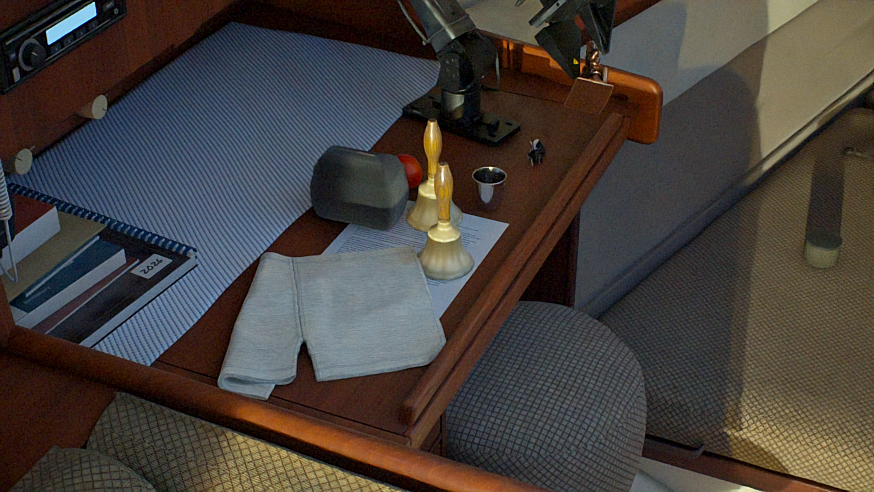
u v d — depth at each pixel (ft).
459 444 5.866
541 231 5.994
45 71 5.232
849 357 7.143
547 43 6.136
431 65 7.547
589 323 6.493
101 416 4.779
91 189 6.421
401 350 5.343
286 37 7.874
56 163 6.634
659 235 8.040
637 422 6.111
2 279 5.444
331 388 5.171
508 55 7.476
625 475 6.118
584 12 5.924
